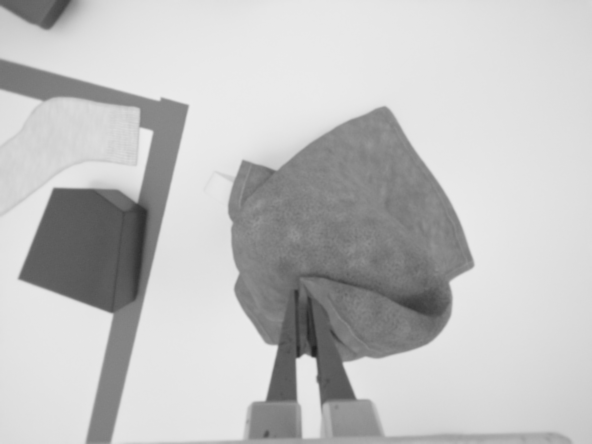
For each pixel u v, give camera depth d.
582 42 0.203
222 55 0.221
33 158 0.237
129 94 0.228
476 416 0.238
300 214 0.138
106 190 0.217
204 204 0.234
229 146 0.228
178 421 0.257
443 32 0.209
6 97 0.236
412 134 0.218
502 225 0.220
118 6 0.222
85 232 0.208
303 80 0.219
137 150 0.232
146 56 0.225
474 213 0.221
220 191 0.158
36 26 0.228
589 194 0.214
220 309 0.243
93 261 0.210
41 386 0.263
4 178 0.241
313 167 0.158
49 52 0.229
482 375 0.234
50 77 0.231
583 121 0.209
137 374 0.255
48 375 0.261
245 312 0.236
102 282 0.211
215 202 0.233
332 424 0.061
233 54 0.220
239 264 0.172
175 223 0.238
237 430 0.254
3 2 0.177
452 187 0.220
